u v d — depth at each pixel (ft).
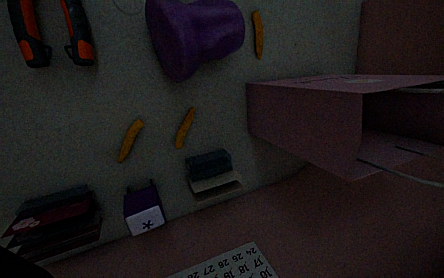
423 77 0.824
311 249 0.959
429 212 0.966
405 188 1.086
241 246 1.016
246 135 1.284
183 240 1.100
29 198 0.950
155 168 1.129
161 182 1.165
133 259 1.027
